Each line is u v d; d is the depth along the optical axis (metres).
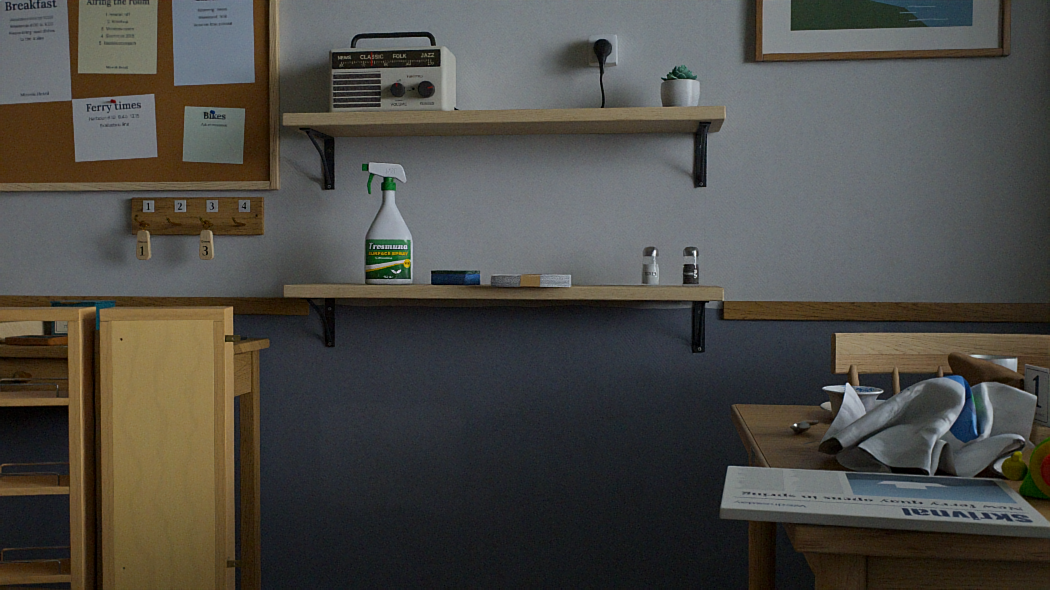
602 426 2.291
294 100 2.359
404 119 2.123
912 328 2.196
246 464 2.324
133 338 1.661
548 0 2.274
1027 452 1.268
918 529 0.891
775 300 2.232
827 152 2.206
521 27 2.284
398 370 2.349
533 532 2.320
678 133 2.247
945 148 2.174
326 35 2.344
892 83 2.184
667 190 2.254
